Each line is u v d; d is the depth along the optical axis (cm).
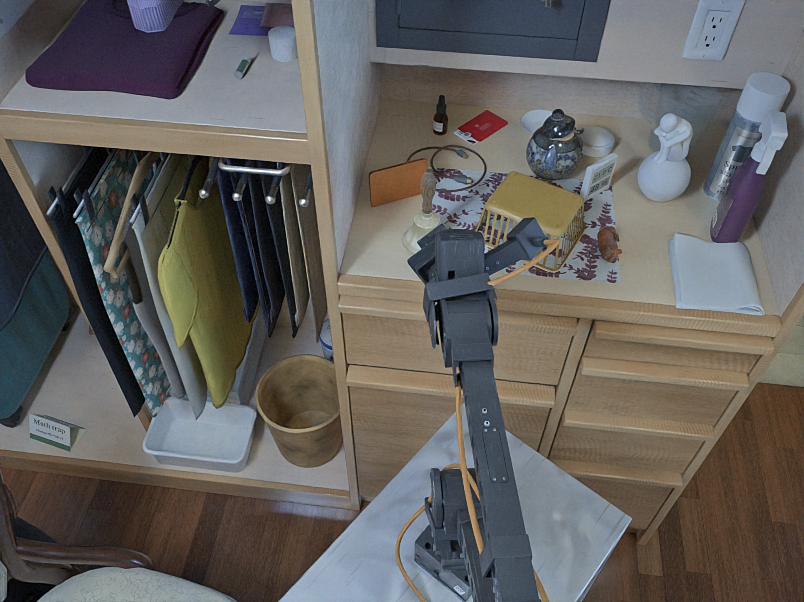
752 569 182.9
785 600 178.1
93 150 144.9
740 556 185.0
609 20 122.1
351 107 119.1
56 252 143.4
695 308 118.2
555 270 122.4
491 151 144.1
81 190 141.5
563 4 120.6
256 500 194.4
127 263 144.4
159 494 195.4
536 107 152.3
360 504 192.8
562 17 122.3
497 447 72.1
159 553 185.1
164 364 165.9
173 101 120.8
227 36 133.8
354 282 121.8
